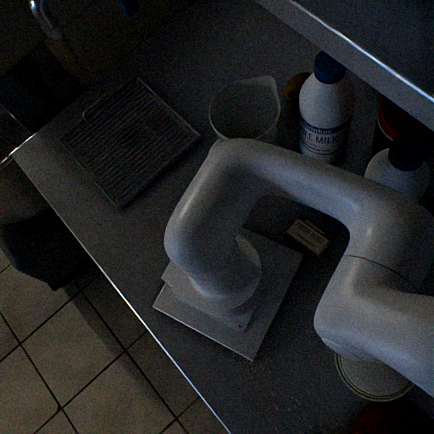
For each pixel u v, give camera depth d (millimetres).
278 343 743
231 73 939
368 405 684
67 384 1687
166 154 888
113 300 1767
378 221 458
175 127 906
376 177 624
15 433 1659
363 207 471
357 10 259
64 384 1689
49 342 1753
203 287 650
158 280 815
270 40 951
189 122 916
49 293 1822
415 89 239
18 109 1103
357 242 465
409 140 572
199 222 513
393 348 382
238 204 528
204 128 906
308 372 722
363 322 410
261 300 754
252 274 694
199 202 520
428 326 369
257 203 833
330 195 493
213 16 998
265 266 767
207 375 746
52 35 633
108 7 1067
